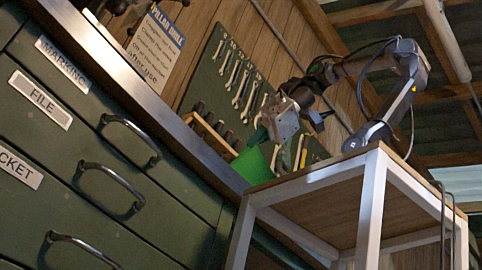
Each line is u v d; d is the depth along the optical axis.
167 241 0.855
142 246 0.794
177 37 1.857
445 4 2.953
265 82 2.379
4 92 0.598
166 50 1.785
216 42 2.071
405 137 3.982
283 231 1.065
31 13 0.662
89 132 0.736
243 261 0.918
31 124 0.632
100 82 0.782
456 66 3.043
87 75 0.751
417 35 3.376
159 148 0.841
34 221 0.606
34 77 0.653
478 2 3.120
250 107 2.225
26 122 0.624
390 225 1.095
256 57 2.381
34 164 0.625
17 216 0.583
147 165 0.851
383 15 3.056
